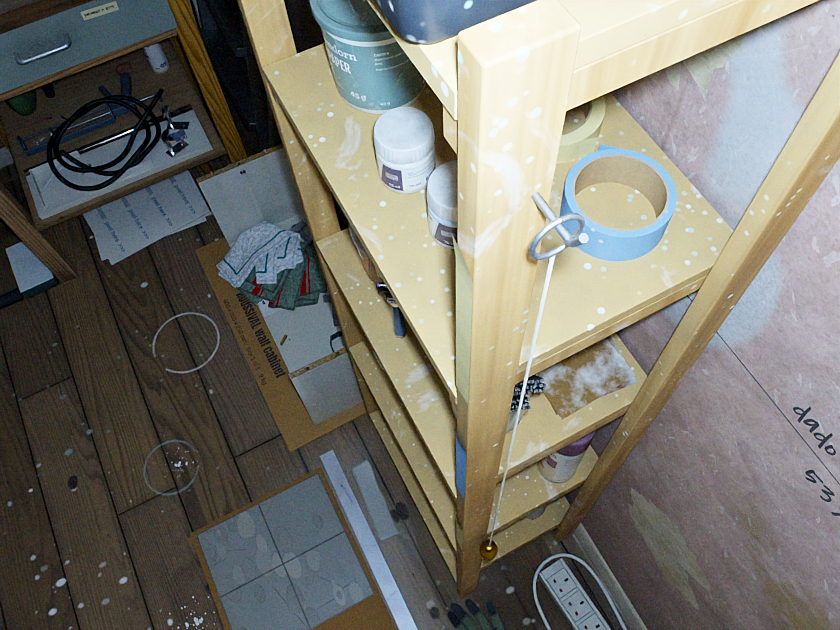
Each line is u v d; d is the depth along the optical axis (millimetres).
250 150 2168
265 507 1663
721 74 565
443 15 274
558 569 1551
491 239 341
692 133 629
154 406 1795
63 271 1929
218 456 1729
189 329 1892
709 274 614
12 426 1783
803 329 609
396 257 623
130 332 1895
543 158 306
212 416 1777
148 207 2075
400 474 1571
